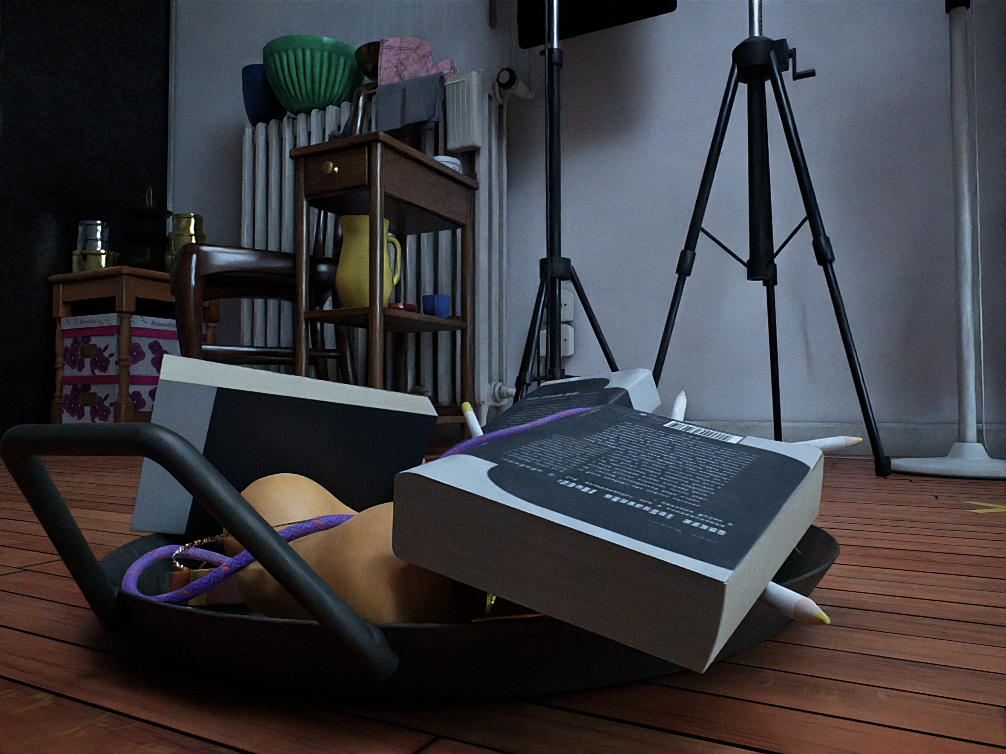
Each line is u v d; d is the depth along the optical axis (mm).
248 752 242
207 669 295
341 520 313
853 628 373
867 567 513
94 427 221
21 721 265
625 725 261
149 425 213
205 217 2656
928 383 1578
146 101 2684
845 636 361
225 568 298
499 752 241
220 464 445
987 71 1545
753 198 1344
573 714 271
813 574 309
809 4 1714
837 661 326
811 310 1692
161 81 2740
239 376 436
